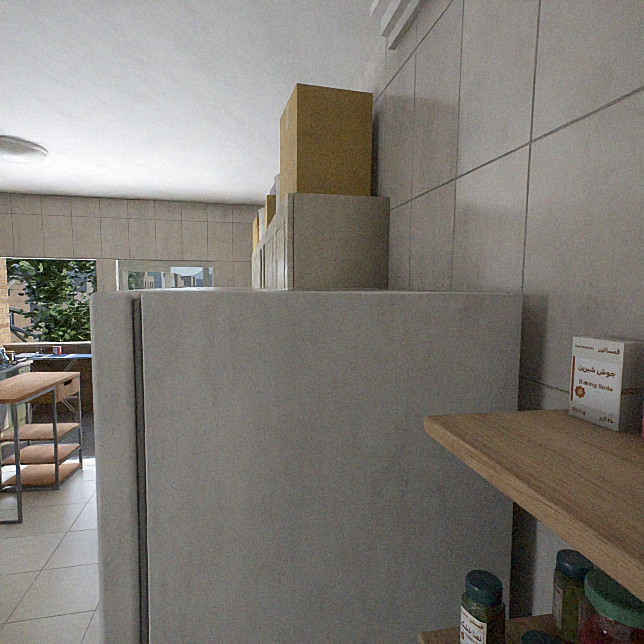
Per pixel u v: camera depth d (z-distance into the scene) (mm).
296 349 621
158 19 1410
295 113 1440
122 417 584
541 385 724
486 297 672
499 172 831
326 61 1653
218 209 4551
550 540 708
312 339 625
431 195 1114
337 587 668
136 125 2343
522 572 779
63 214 4277
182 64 1690
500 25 828
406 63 1269
